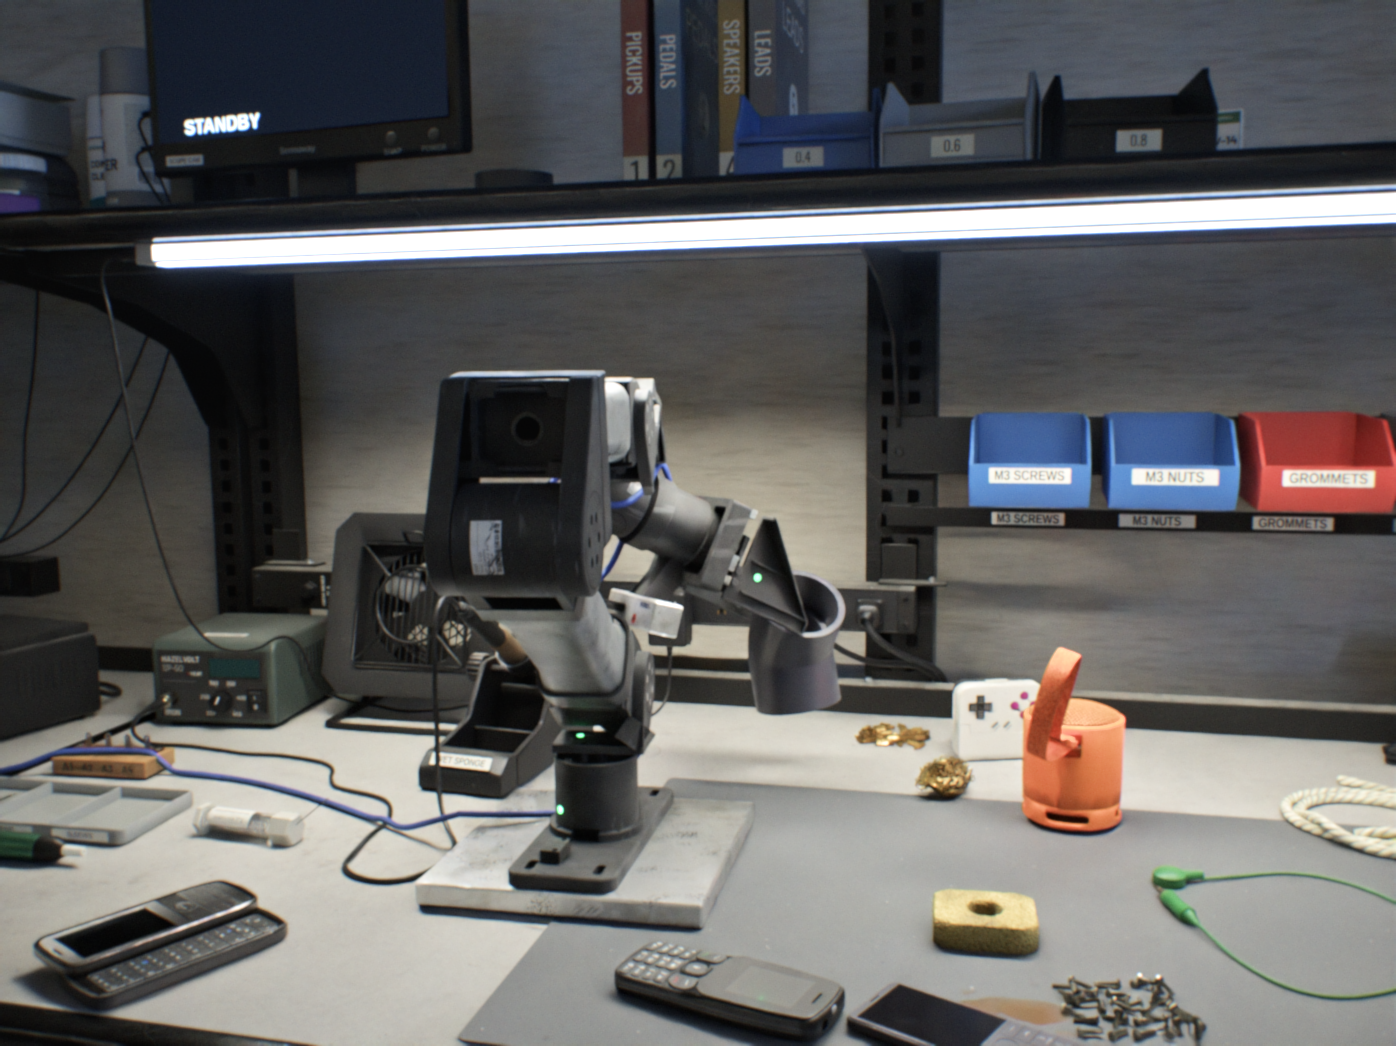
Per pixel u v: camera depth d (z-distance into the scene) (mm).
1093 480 1388
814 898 859
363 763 1173
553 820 922
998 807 1031
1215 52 1305
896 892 867
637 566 1535
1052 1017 697
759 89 1090
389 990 742
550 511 663
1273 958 765
